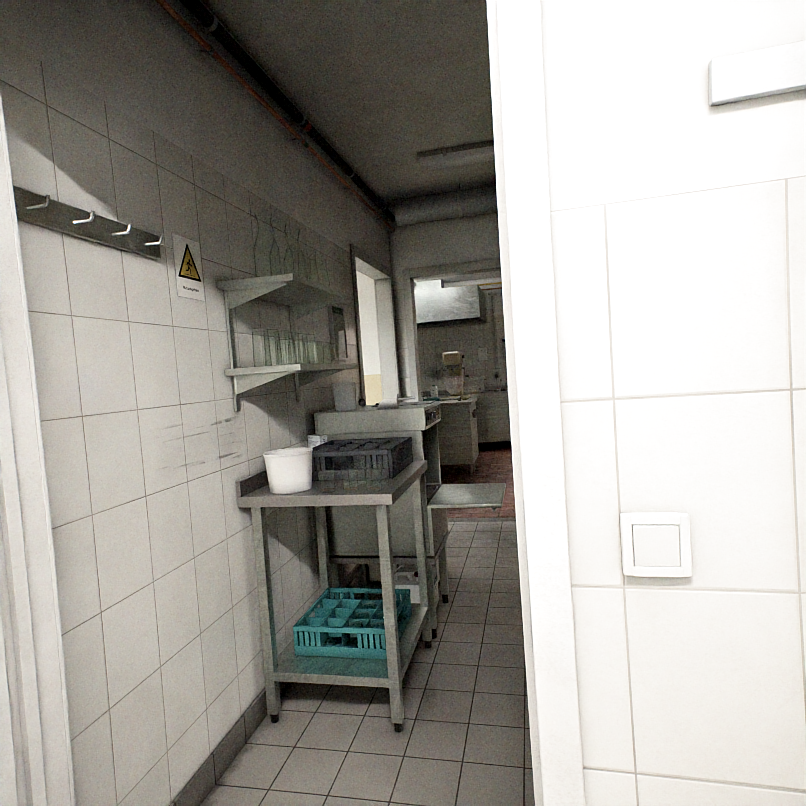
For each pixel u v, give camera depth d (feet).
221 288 6.747
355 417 8.970
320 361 9.913
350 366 8.394
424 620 8.293
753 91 2.174
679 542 2.357
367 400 15.986
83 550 4.574
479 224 14.955
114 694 4.828
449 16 7.432
